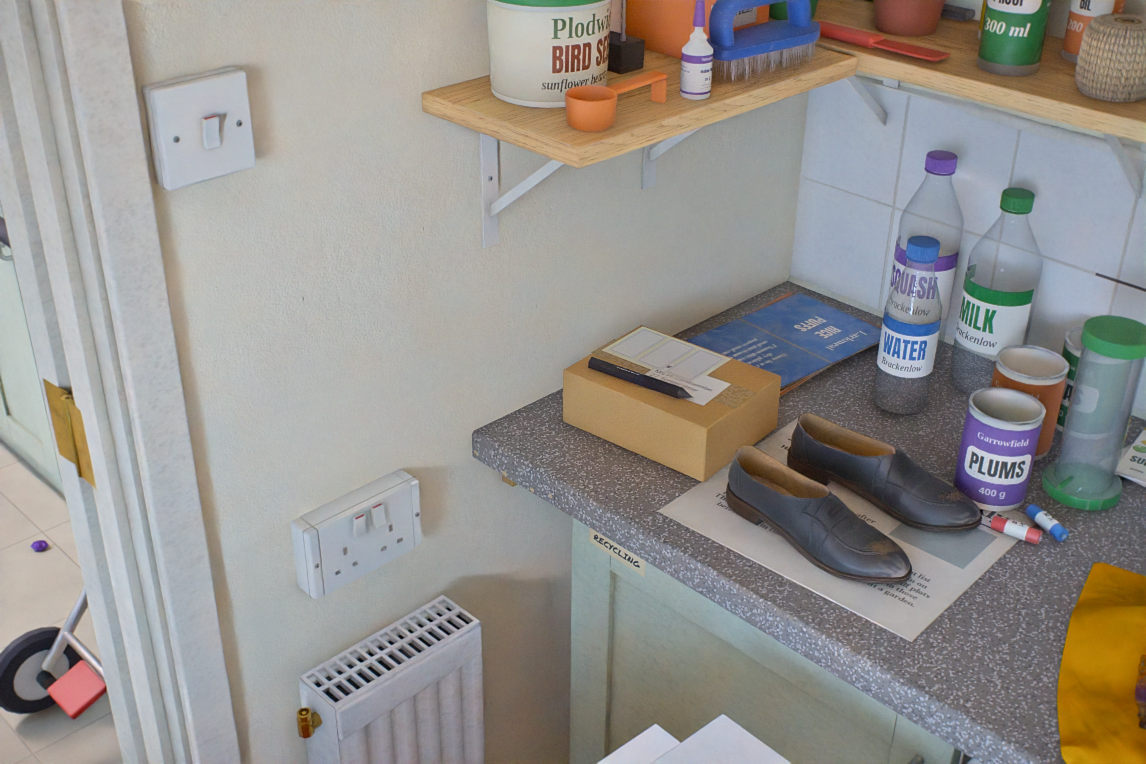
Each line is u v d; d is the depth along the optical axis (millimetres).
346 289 1311
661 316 1701
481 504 1582
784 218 1820
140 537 1252
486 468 1564
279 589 1396
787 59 1361
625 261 1607
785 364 1640
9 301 2624
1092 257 1540
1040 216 1570
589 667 1558
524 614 1726
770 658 1317
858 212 1758
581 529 1474
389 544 1442
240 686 1407
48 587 2701
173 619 1288
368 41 1221
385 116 1267
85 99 1032
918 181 1674
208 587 1304
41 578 2726
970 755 1132
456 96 1274
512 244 1456
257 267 1225
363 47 1220
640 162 1560
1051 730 1113
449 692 1508
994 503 1381
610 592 1479
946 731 1143
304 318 1287
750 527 1359
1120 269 1522
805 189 1809
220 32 1111
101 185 1068
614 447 1492
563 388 1515
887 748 1252
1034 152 1547
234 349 1241
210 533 1301
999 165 1586
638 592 1451
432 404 1458
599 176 1517
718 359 1525
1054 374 1473
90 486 1356
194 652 1322
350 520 1385
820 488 1337
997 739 1106
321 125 1218
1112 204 1500
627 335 1577
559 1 1188
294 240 1244
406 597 1546
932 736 1193
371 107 1251
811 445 1414
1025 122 1543
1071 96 1293
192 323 1197
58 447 1344
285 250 1241
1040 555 1324
